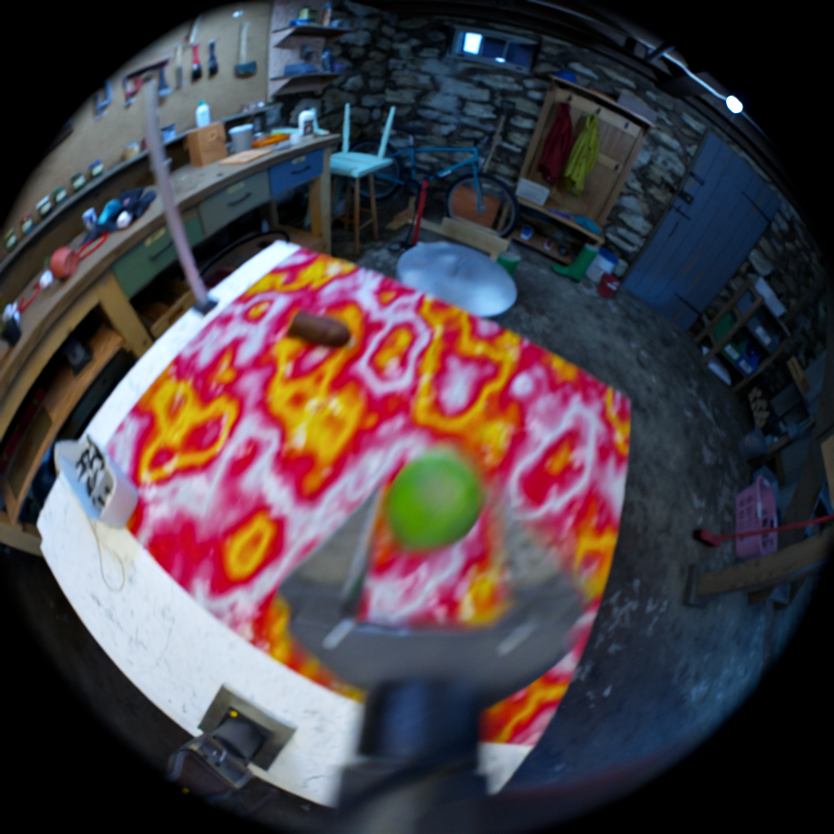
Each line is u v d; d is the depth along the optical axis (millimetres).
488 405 622
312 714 297
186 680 273
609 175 1734
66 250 419
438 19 1073
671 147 1217
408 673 78
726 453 1654
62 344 572
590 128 1428
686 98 698
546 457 580
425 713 59
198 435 501
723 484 1493
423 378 633
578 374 710
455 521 171
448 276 1026
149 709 500
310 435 538
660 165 1409
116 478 355
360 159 1581
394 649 88
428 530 174
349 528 168
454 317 739
